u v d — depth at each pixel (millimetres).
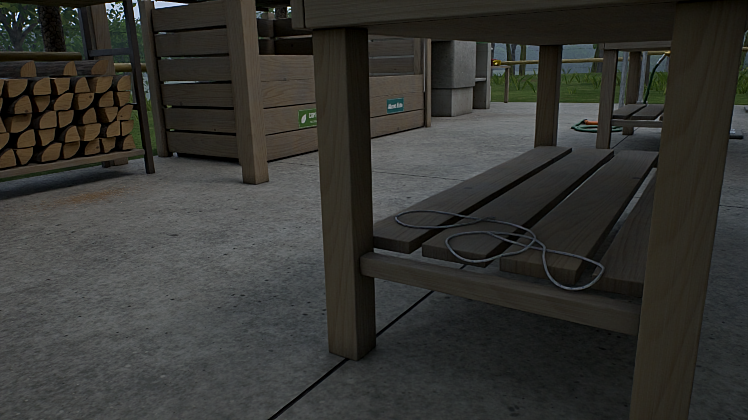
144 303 1103
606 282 675
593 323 651
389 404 752
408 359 866
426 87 4053
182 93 2822
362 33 766
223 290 1158
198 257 1368
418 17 646
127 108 2416
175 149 2962
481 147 3063
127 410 754
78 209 1888
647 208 978
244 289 1160
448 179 2226
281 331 970
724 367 821
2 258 1398
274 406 754
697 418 706
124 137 2432
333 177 801
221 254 1386
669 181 557
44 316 1055
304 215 1735
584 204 1016
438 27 787
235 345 924
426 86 4051
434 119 4731
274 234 1543
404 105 3847
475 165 2520
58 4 2381
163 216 1767
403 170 2444
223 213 1785
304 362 865
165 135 2989
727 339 902
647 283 592
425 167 2502
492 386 788
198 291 1156
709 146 530
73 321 1030
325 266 851
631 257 737
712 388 769
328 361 866
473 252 773
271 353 895
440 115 4969
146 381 823
